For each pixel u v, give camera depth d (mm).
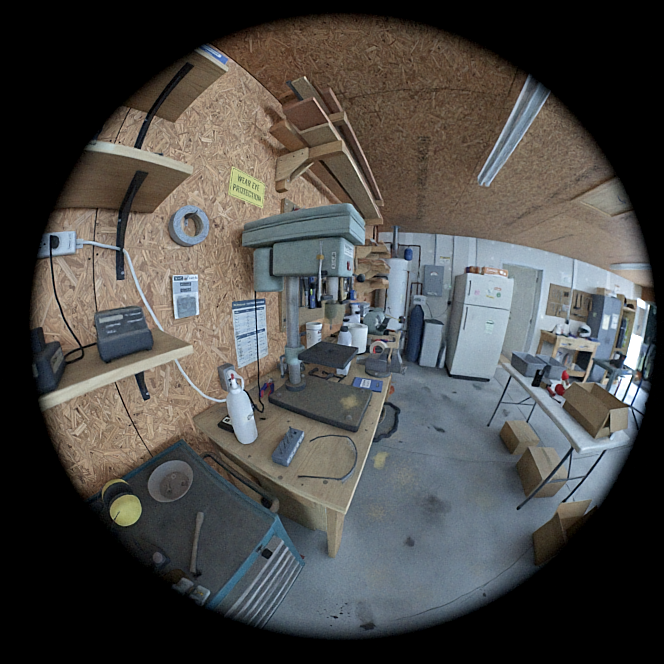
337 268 518
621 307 1205
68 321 150
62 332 135
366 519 797
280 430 538
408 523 744
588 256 1470
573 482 523
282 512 768
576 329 2083
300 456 446
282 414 618
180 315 454
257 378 850
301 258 553
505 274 2112
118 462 226
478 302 2243
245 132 485
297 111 423
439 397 2140
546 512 456
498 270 2141
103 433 210
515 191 1038
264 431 523
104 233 204
